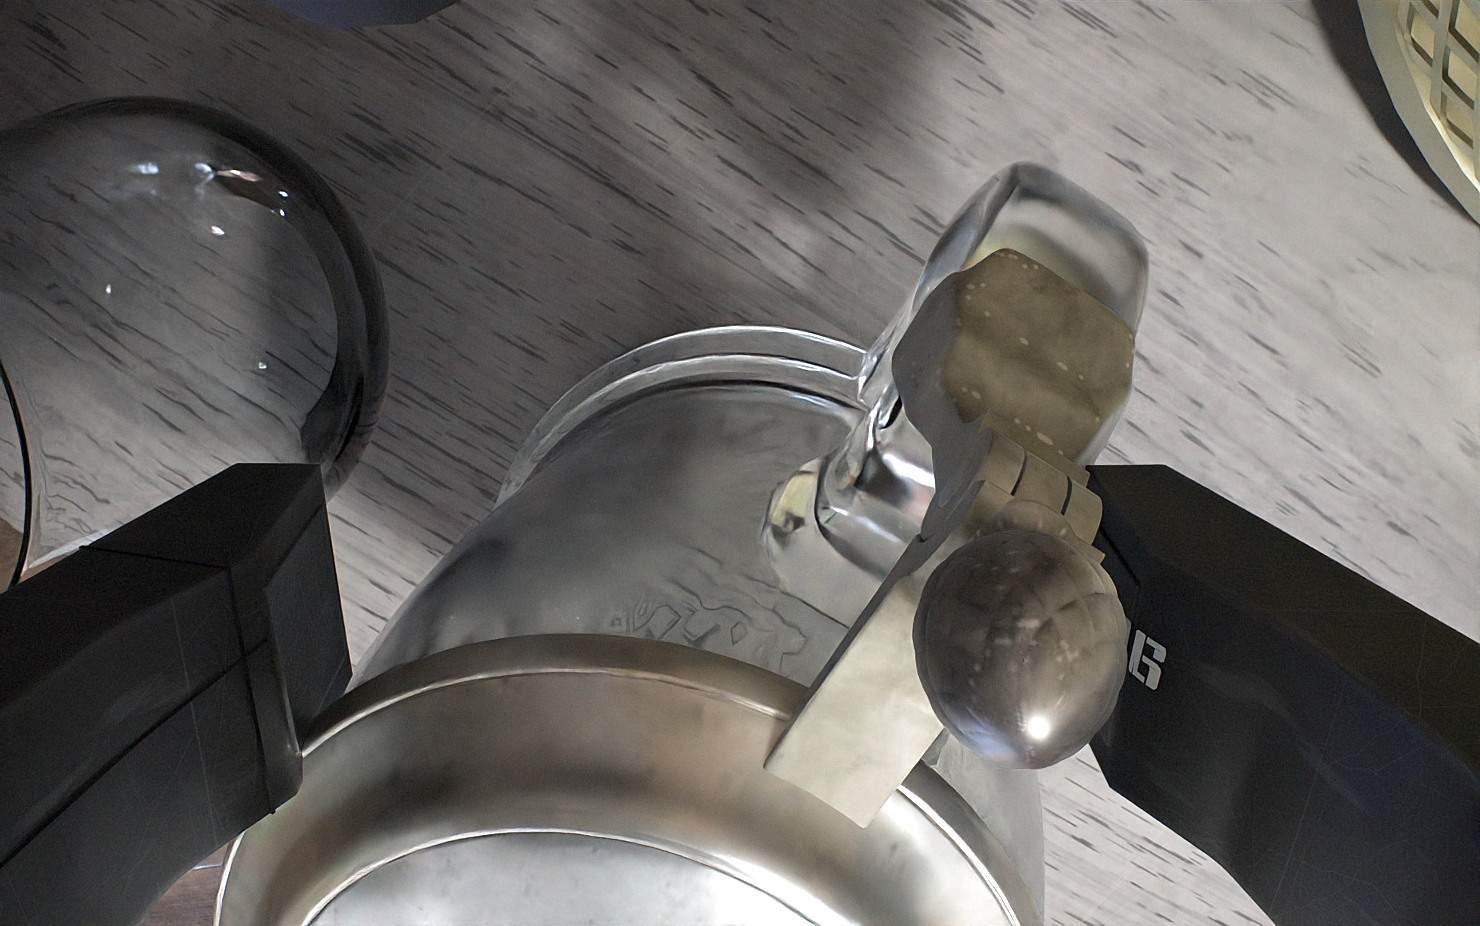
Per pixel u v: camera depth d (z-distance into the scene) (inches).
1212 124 8.09
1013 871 4.10
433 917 3.84
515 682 3.95
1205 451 8.76
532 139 8.64
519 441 9.34
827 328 8.81
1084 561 2.80
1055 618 2.60
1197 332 8.52
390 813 3.87
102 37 8.75
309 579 4.23
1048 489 3.45
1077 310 4.58
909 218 8.52
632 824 3.69
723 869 3.68
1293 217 8.21
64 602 3.38
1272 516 8.85
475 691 3.97
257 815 3.93
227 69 8.73
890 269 8.64
